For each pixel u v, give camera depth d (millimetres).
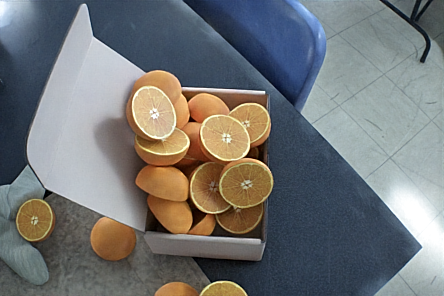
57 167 464
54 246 612
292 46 790
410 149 1533
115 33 850
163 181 515
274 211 642
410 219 1386
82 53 527
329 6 1955
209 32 840
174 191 519
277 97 752
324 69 1741
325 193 654
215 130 562
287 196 654
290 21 778
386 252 599
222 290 546
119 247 588
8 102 768
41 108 412
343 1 1978
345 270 589
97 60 559
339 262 596
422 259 1306
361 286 574
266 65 899
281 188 661
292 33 781
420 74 1729
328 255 602
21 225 599
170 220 527
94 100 537
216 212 564
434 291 1240
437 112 1621
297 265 597
